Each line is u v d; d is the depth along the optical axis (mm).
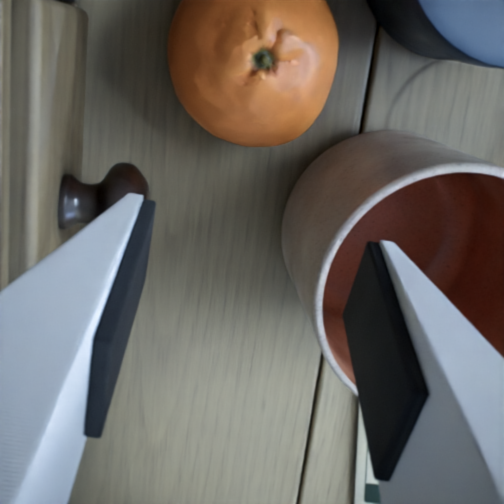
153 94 236
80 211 192
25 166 157
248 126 202
